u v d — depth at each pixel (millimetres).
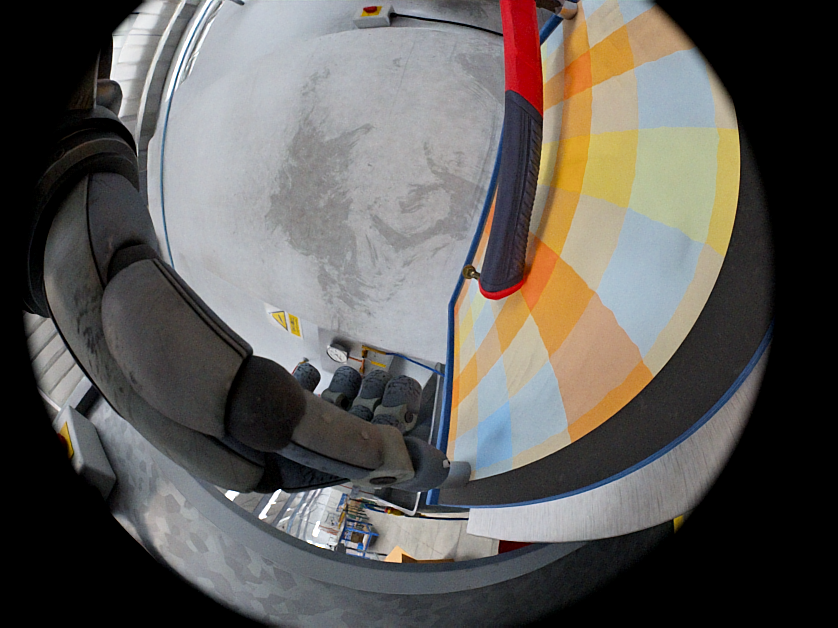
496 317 198
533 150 99
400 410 64
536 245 147
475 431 136
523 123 90
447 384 262
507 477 64
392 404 68
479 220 353
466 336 278
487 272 157
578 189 88
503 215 131
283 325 1038
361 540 1412
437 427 523
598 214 69
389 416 62
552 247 121
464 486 92
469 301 319
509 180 116
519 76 68
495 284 156
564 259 103
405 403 68
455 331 347
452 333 359
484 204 336
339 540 1175
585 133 68
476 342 231
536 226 151
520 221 127
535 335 118
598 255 69
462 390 213
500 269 149
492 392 145
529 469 54
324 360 1025
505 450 84
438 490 121
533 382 98
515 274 148
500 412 117
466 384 209
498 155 286
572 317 84
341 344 923
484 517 62
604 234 65
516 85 74
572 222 97
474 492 78
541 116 84
